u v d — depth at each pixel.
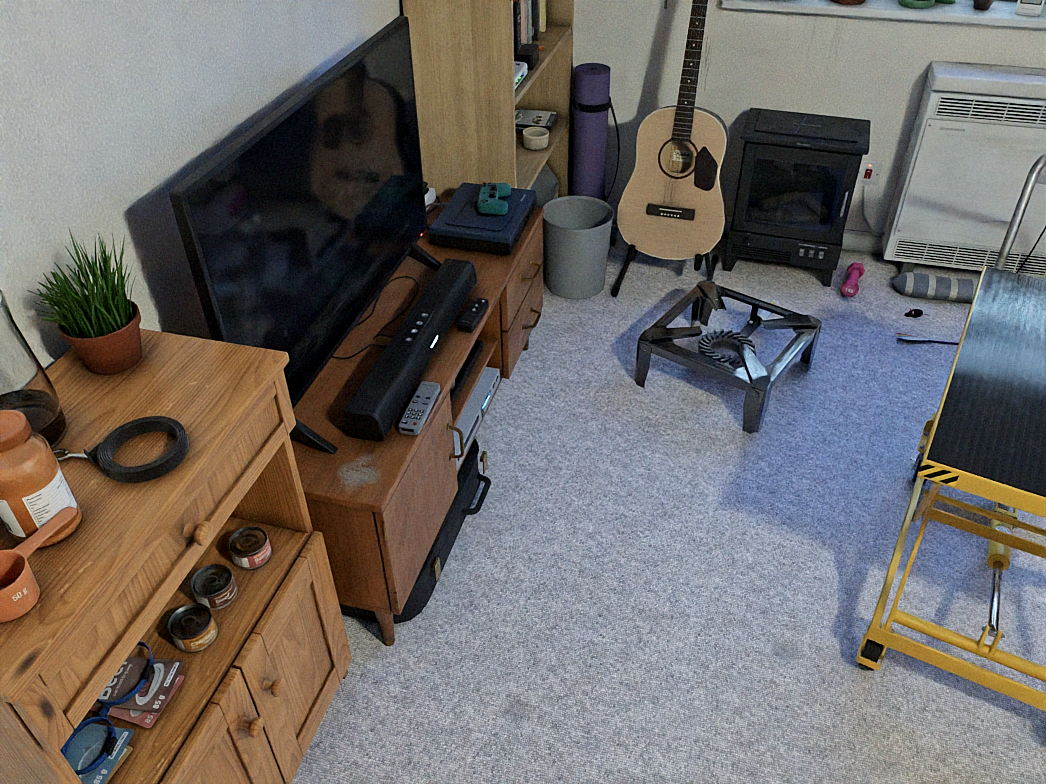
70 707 0.966
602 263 2.906
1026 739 1.711
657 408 2.507
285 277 1.567
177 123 1.503
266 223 1.475
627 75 3.036
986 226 2.859
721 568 2.050
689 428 2.438
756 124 2.811
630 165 3.240
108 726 1.230
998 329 1.702
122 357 1.248
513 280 2.246
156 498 1.066
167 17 1.435
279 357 1.290
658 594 1.992
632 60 2.999
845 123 2.810
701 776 1.658
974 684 1.806
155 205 1.481
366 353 1.919
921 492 2.237
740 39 2.865
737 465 2.321
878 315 2.869
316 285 1.689
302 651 1.562
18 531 0.980
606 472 2.304
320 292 1.711
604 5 2.911
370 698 1.793
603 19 2.940
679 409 2.503
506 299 2.213
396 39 1.867
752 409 2.368
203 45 1.538
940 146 2.741
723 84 2.969
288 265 1.571
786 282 3.032
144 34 1.389
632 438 2.408
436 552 1.972
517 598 1.987
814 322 2.531
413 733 1.732
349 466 1.639
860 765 1.673
